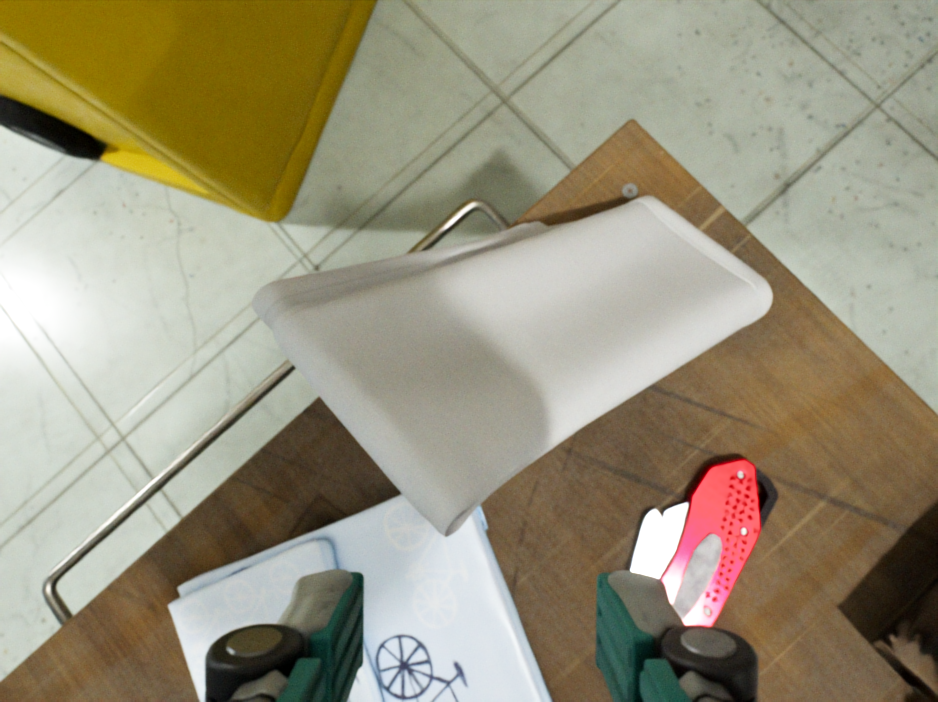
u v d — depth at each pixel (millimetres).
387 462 241
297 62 1191
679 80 1318
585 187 440
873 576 389
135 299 1365
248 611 407
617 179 439
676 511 400
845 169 1260
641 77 1327
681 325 316
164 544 434
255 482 434
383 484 425
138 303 1363
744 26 1321
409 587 404
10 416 1355
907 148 1254
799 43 1305
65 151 1350
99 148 1368
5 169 1440
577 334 300
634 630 116
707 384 414
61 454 1333
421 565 404
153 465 1310
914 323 1207
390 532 409
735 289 346
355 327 274
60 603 484
